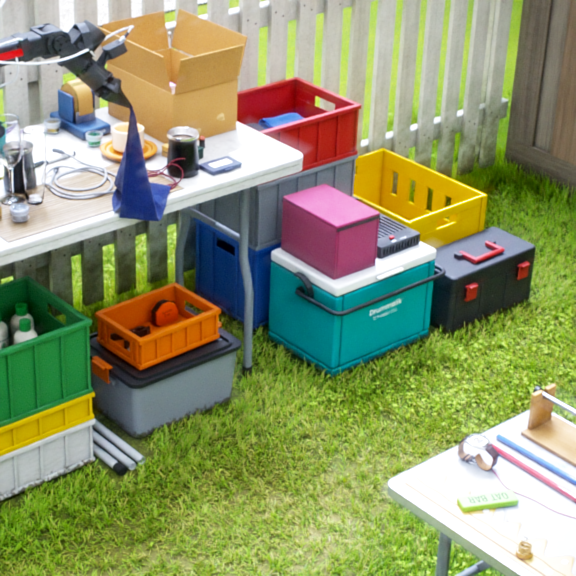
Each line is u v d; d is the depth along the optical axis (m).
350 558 3.468
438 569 2.829
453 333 4.474
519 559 2.539
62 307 3.686
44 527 3.569
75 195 3.565
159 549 3.515
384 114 5.002
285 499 3.700
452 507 2.666
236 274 4.423
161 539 3.541
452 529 2.612
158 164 3.761
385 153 4.979
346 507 3.682
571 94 5.210
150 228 4.509
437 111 6.086
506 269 4.524
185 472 3.752
